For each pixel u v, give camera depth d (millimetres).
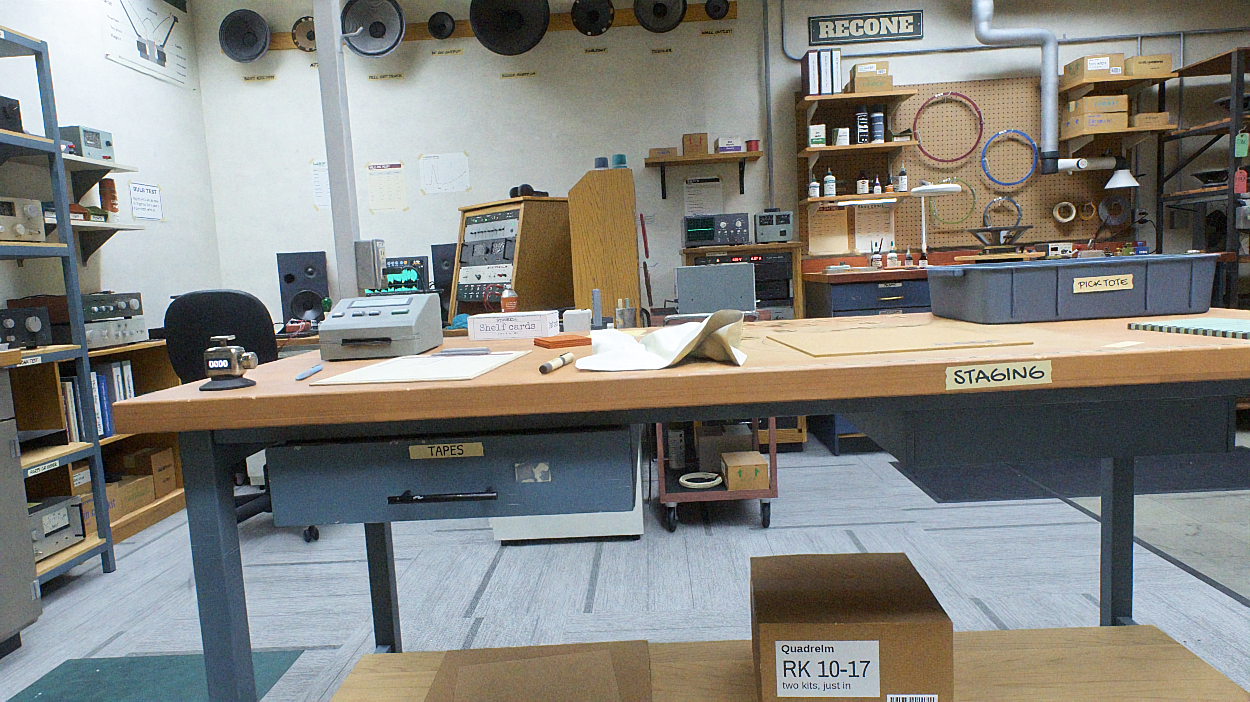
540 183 4491
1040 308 1352
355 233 1665
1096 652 1500
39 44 2642
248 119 4506
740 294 2837
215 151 4532
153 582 2735
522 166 4484
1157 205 4339
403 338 1366
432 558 2815
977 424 1194
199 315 2888
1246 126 3697
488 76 4435
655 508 3247
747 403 982
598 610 2312
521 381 993
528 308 3808
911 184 4400
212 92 4496
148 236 3958
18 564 2205
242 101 4496
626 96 4422
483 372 1080
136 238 3864
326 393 997
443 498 1009
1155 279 1341
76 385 3006
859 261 4435
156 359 3610
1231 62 3966
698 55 4385
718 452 3137
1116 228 4390
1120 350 969
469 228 4122
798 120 4382
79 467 3086
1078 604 2178
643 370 1032
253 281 4609
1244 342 975
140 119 3943
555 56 4411
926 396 1030
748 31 4362
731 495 2881
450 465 1045
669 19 4271
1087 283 1341
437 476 1047
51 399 2888
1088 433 1190
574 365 1126
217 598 1085
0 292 3039
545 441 1037
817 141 4207
